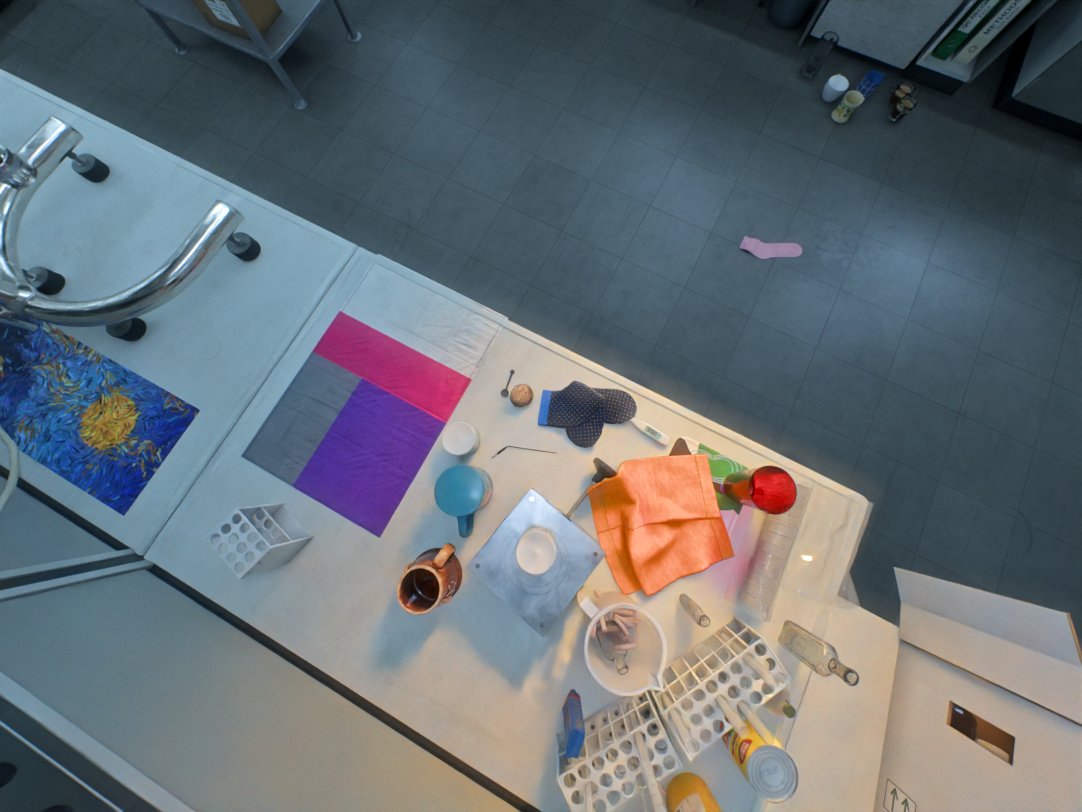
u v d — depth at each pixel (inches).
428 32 84.27
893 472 63.88
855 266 71.72
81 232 34.37
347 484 29.53
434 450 30.07
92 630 21.68
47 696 17.72
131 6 86.58
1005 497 62.89
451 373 31.30
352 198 75.70
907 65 77.30
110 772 16.18
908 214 73.90
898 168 76.05
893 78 80.61
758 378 67.42
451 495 25.50
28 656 18.86
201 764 18.25
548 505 25.92
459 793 23.65
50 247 34.09
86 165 34.38
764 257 72.13
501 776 25.54
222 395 31.14
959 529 61.93
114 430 30.56
